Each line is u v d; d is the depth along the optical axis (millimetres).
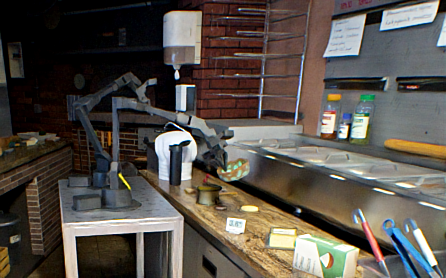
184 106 2980
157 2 3211
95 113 3986
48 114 4576
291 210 2014
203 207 2067
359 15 2027
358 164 1722
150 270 2983
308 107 2479
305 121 2519
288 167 1862
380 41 1936
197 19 2762
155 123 3660
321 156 1948
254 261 1451
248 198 2224
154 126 3893
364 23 2002
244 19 2799
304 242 1334
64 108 4424
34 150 3685
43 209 3895
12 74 4544
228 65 2879
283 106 2720
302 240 1338
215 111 2970
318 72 2366
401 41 1829
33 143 4034
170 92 3705
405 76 1827
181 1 3083
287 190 1886
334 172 1638
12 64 4518
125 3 3425
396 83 1875
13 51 4494
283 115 2697
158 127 3822
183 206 2100
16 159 3253
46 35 4265
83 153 4467
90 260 3921
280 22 2665
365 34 2016
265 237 1660
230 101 2969
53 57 4311
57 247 4251
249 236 1676
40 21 4266
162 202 2087
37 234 3901
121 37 3534
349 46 2096
